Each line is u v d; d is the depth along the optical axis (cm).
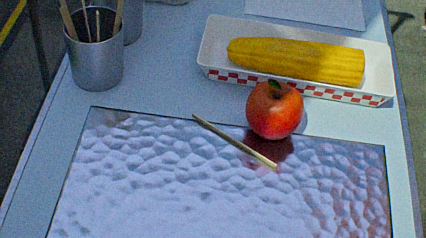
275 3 74.6
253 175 54.6
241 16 72.2
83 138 56.1
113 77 60.2
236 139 57.6
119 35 56.9
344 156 57.1
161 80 62.9
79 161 54.1
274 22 71.9
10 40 176.7
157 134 57.3
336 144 58.2
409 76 180.2
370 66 66.8
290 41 62.4
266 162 55.7
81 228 48.9
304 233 50.4
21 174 52.6
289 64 61.6
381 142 59.0
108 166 54.0
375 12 75.7
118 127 57.5
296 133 58.8
